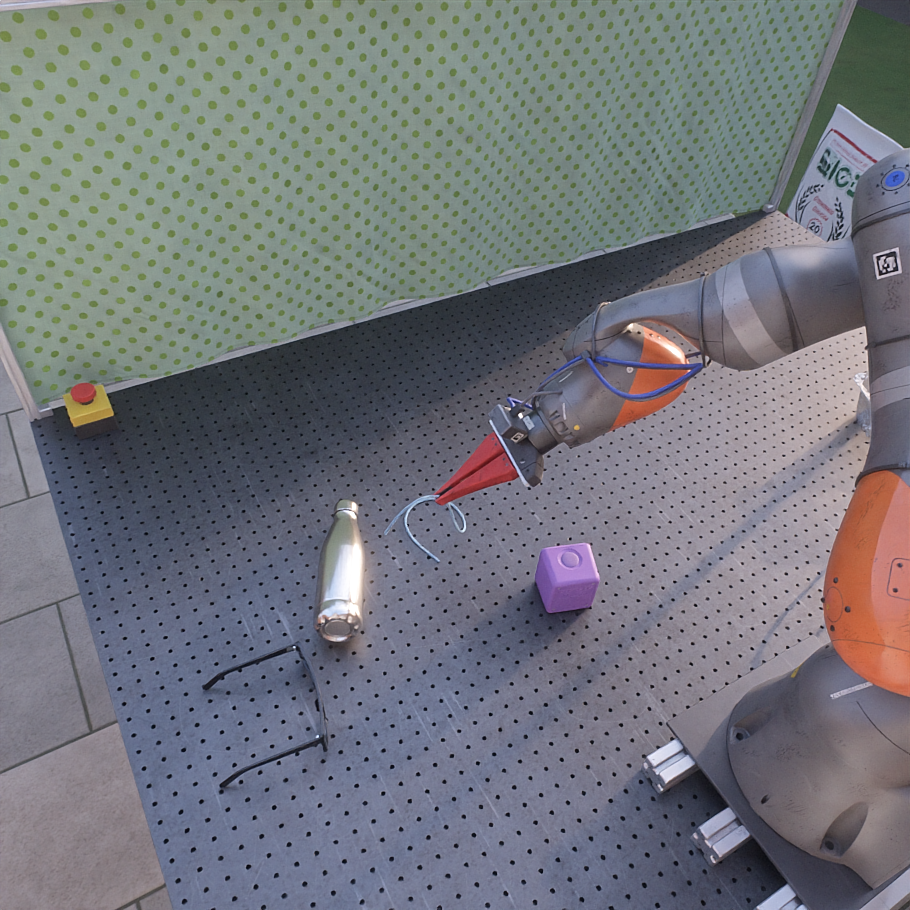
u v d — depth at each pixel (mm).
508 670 1137
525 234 1808
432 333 1673
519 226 1786
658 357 1045
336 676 1112
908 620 700
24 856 1644
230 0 1164
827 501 1413
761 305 920
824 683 884
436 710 1087
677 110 1778
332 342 1628
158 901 1604
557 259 1887
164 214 1319
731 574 1285
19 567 2131
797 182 4056
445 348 1640
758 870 972
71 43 1094
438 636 1168
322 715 1013
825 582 787
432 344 1647
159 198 1297
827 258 928
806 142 4408
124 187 1253
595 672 1145
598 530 1330
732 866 973
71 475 1333
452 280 1749
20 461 2396
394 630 1170
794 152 2030
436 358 1616
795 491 1426
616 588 1250
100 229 1287
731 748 1019
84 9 1075
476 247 1721
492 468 1129
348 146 1416
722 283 955
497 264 1814
